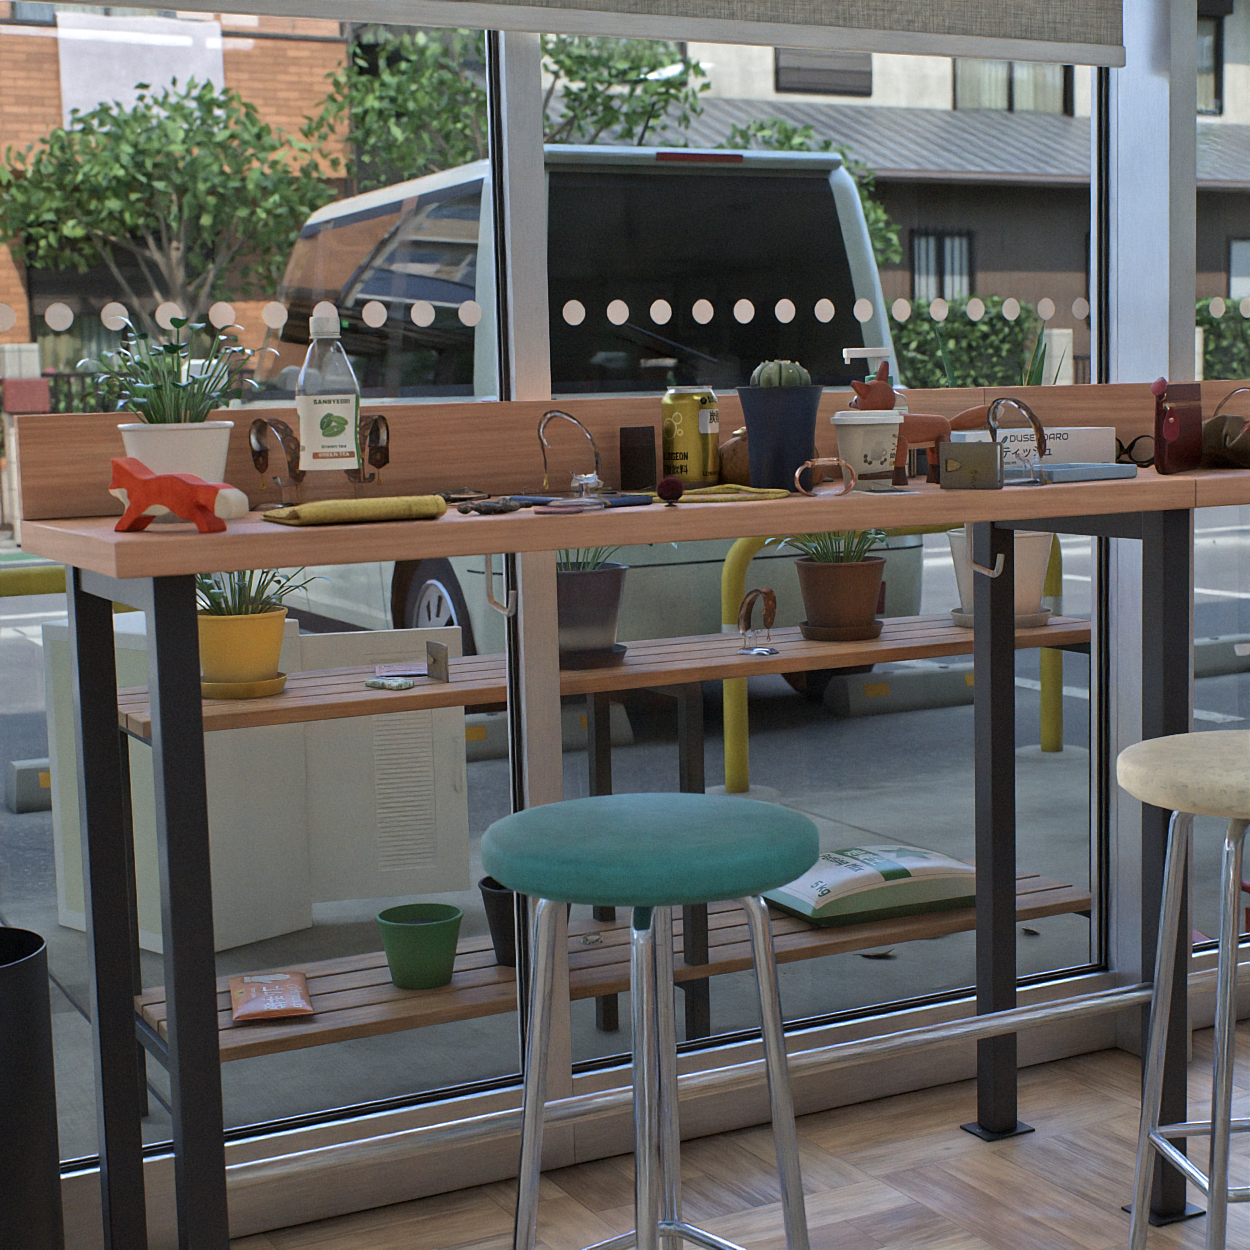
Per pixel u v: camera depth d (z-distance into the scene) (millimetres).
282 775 3922
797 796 5148
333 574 6932
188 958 1912
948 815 4862
